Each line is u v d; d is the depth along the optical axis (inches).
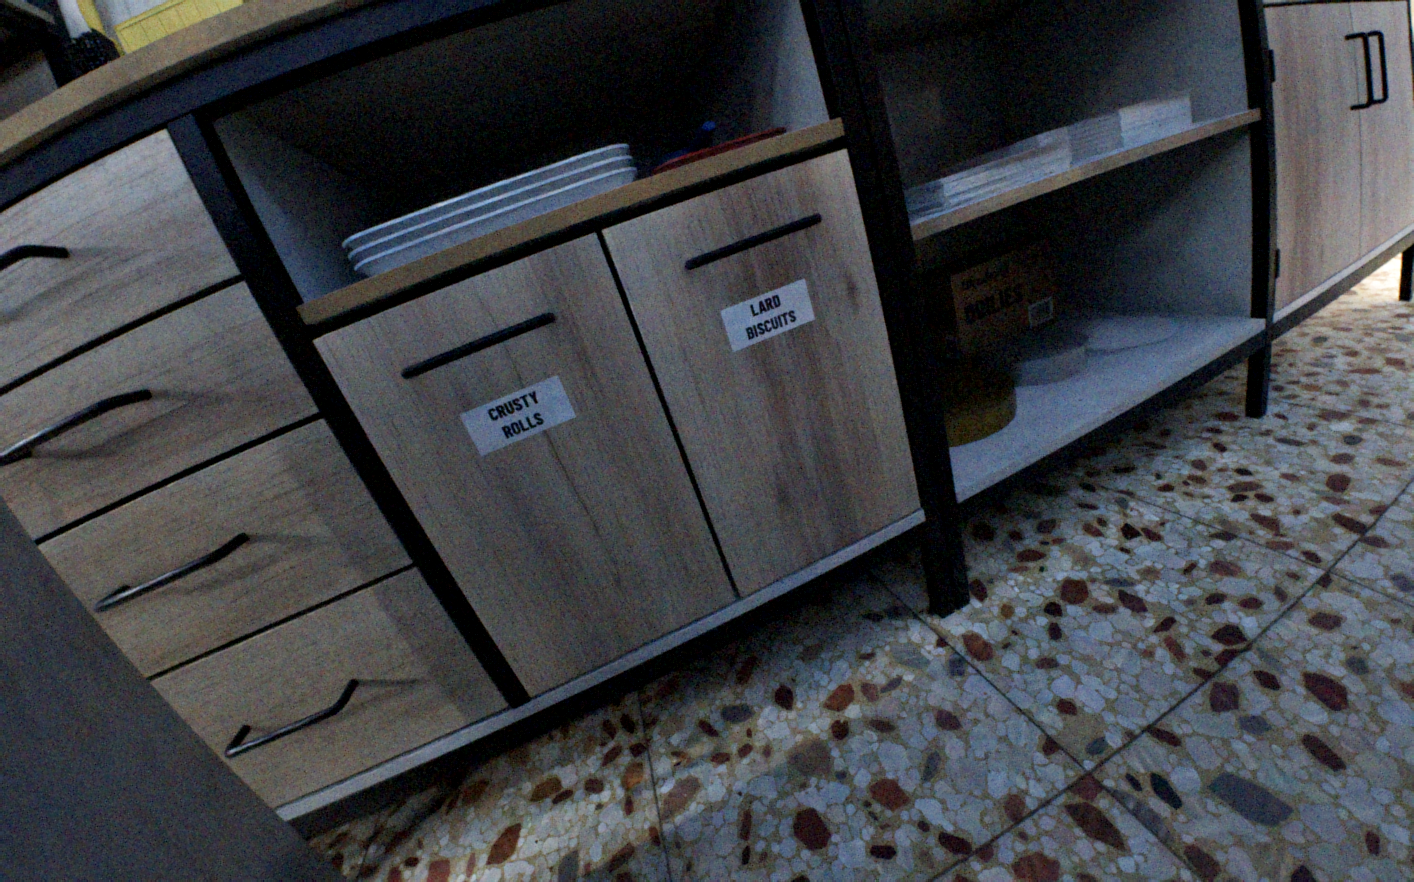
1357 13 23.46
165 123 12.12
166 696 16.03
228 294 13.67
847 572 22.63
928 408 21.41
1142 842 13.86
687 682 27.62
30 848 4.78
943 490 22.90
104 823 6.65
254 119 15.63
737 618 21.65
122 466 13.95
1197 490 26.35
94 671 9.93
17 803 5.09
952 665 22.69
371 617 17.35
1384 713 13.21
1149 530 25.26
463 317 15.63
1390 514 19.32
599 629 19.96
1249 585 19.98
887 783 18.89
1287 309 27.47
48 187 11.56
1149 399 25.42
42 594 9.75
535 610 18.99
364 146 21.15
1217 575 21.16
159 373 13.65
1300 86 23.18
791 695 24.44
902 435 21.41
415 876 21.46
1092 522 27.48
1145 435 32.77
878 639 25.73
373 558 16.84
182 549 15.05
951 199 20.71
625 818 21.26
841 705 22.92
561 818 22.22
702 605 20.97
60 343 12.64
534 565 18.49
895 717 21.37
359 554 16.67
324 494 15.87
